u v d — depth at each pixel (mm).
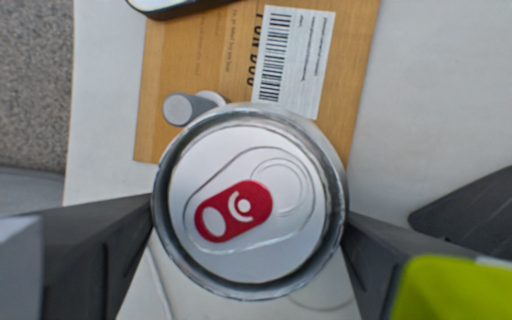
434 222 208
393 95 213
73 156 257
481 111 205
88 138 253
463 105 207
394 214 221
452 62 205
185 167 83
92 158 255
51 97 1096
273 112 80
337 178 75
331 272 232
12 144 1136
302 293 238
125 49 241
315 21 212
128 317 264
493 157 207
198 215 84
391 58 211
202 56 227
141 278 259
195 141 85
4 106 1124
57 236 53
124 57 241
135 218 74
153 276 250
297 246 80
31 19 1074
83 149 255
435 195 215
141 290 260
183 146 84
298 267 84
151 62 234
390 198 220
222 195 82
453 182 212
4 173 1070
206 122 81
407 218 220
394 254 65
